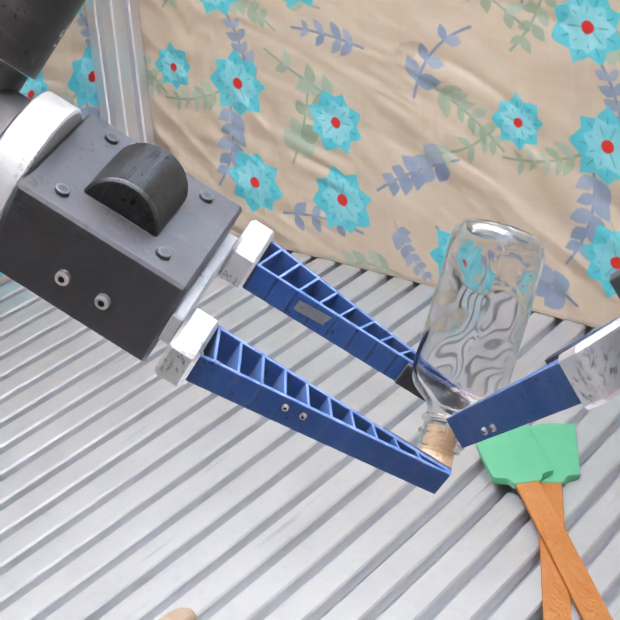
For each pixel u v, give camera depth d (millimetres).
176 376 506
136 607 885
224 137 1376
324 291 579
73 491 1025
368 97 1242
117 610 883
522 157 1164
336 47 1240
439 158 1220
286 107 1308
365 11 1203
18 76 531
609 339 375
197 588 899
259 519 967
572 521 949
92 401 1135
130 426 1095
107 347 1221
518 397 424
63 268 515
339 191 1310
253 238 572
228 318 1256
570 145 1129
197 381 512
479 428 462
